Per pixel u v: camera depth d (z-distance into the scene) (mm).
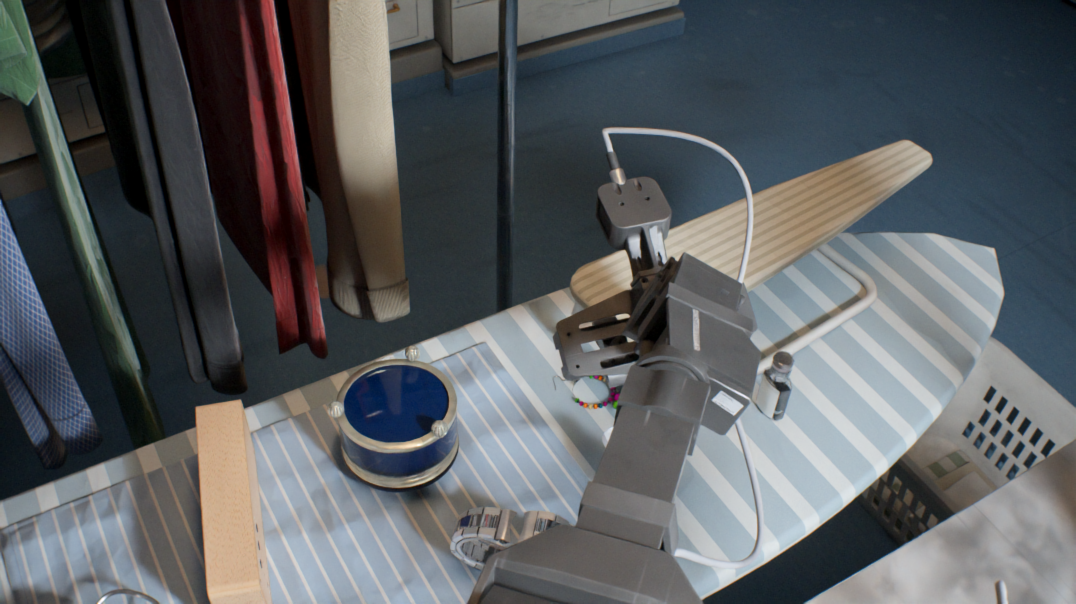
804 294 1126
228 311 1043
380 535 888
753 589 1861
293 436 964
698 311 622
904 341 1076
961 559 845
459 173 2753
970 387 2037
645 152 2841
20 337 943
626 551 463
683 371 575
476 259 2505
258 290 2410
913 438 986
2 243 861
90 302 1012
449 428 889
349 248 1151
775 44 3301
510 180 1462
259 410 991
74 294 2387
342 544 880
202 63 1204
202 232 965
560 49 3114
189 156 902
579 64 3171
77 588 836
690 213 2652
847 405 1010
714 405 592
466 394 1008
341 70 959
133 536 877
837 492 933
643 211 755
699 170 2787
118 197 2657
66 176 935
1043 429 1905
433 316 2361
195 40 1190
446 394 911
